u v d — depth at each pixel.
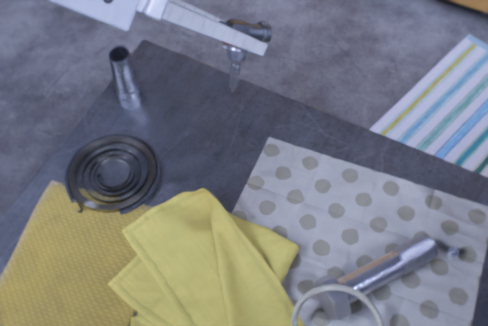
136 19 2.054
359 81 1.898
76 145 0.793
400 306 0.676
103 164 0.777
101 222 0.738
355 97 1.871
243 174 0.764
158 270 0.702
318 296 0.675
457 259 0.700
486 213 0.725
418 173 0.755
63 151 0.790
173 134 0.795
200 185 0.759
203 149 0.783
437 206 0.731
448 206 0.731
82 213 0.744
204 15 0.581
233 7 2.063
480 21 1.992
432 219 0.723
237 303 0.669
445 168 0.756
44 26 2.056
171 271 0.699
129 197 0.748
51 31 2.044
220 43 1.991
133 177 0.761
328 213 0.733
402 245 0.684
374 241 0.713
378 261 0.673
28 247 0.726
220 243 0.698
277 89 1.896
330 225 0.724
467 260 0.699
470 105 1.836
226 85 0.829
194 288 0.683
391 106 1.850
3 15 2.086
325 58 1.946
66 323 0.681
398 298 0.680
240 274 0.688
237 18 2.039
